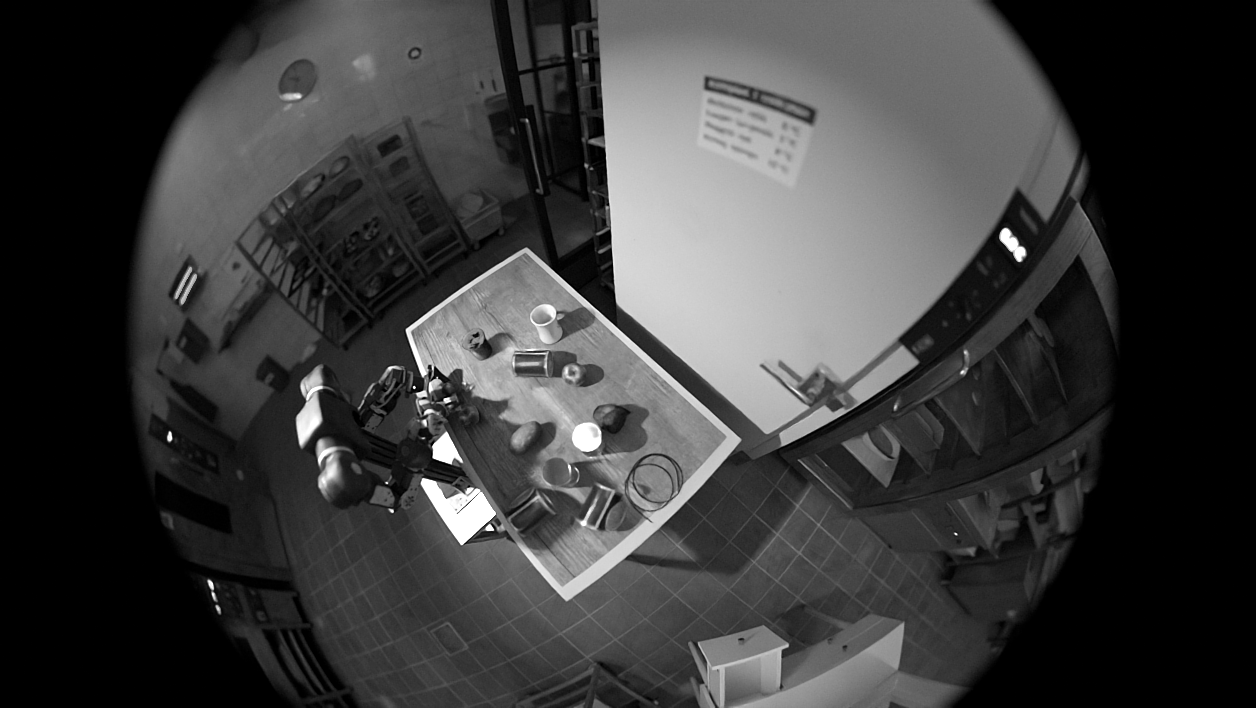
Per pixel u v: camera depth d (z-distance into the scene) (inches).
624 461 30.48
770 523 48.39
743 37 9.95
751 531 47.95
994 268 6.24
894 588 30.06
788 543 45.13
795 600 36.79
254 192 29.20
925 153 6.86
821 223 15.16
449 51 53.35
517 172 110.66
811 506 48.97
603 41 16.36
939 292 10.02
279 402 61.47
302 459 51.00
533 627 36.85
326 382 18.19
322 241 62.06
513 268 48.22
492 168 101.01
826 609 33.27
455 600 38.31
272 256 46.74
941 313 11.00
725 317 29.21
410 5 29.43
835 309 17.88
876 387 19.71
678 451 30.88
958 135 4.50
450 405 29.03
